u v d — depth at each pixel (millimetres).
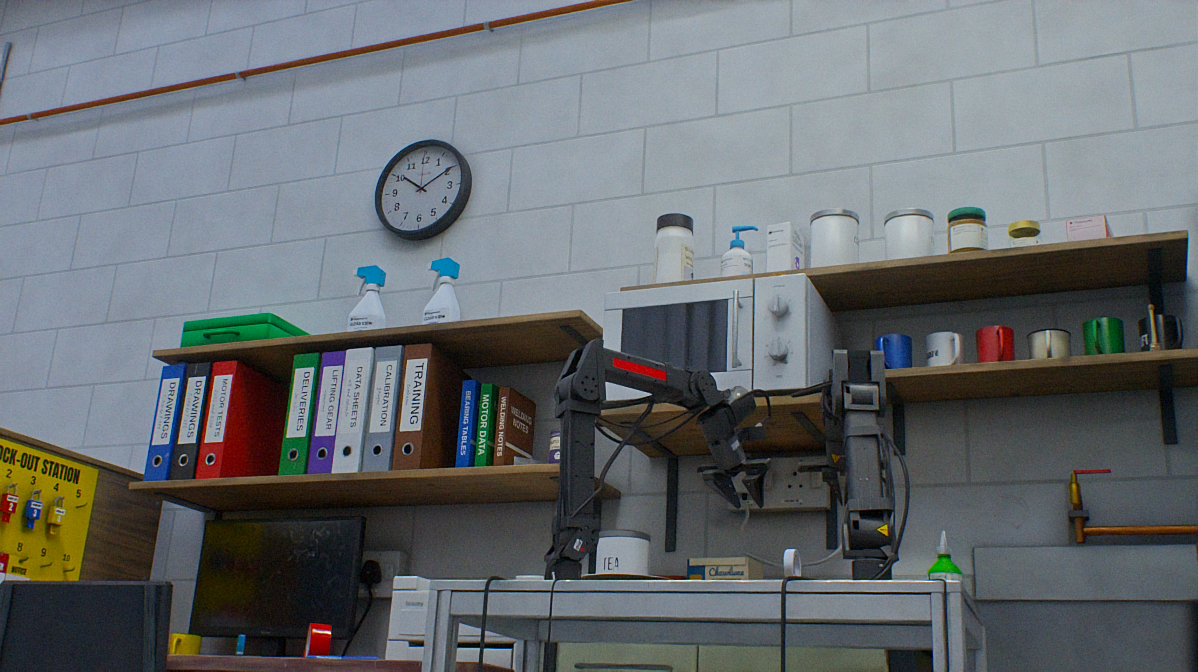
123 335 3936
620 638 2244
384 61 3870
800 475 2876
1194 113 2830
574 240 3381
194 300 3864
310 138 3889
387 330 3156
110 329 3967
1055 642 2240
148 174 4127
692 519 2993
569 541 2144
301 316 3674
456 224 3557
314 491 3209
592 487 2197
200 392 3348
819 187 3142
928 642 2051
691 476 3029
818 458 2872
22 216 4309
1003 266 2700
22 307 4162
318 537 3235
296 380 3232
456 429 3244
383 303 3569
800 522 2887
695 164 3307
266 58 4082
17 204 4340
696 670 2252
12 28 4674
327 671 2449
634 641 2233
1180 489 2592
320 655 2631
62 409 3938
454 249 3531
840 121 3178
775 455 2962
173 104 4188
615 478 3107
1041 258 2649
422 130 3719
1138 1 2967
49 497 3242
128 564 3485
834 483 2472
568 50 3598
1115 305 2763
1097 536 2626
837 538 2841
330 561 3197
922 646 2053
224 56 4165
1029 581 2637
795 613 1797
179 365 3404
